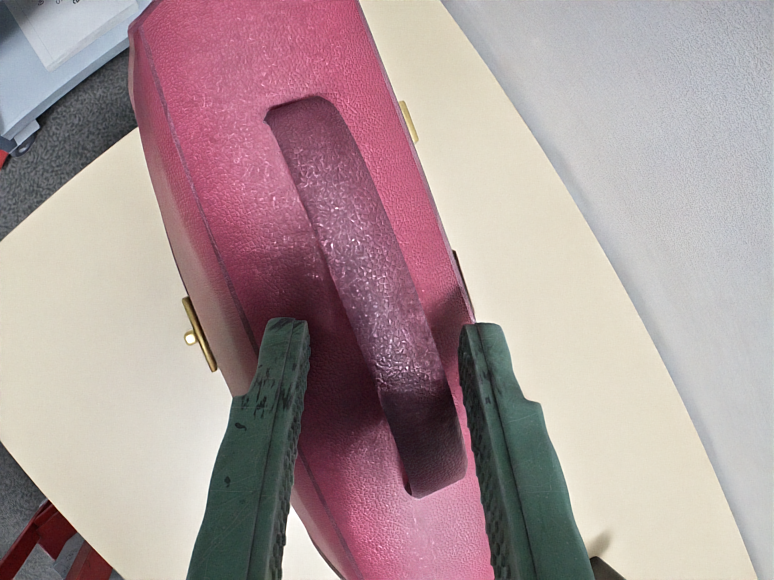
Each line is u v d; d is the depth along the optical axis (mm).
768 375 332
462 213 384
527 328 403
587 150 365
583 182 396
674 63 247
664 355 449
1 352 316
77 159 1039
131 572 347
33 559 1066
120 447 341
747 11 189
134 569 348
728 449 439
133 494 345
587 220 425
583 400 421
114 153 326
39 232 318
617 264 428
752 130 230
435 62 371
